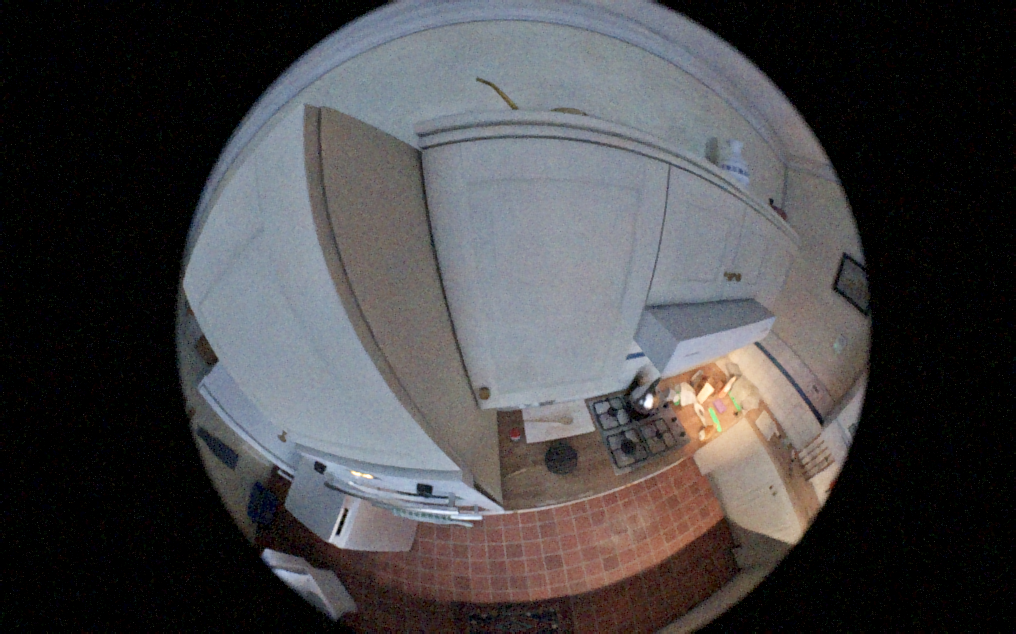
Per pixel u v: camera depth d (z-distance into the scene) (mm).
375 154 128
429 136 214
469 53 234
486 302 431
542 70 303
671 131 416
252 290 81
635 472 814
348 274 123
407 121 357
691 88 254
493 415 1025
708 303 508
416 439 244
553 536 1087
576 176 295
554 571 818
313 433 246
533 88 349
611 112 399
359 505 626
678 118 372
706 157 457
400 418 208
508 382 584
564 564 863
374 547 561
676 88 279
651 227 359
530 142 253
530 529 1151
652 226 358
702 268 432
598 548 940
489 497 580
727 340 413
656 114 380
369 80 203
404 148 185
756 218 329
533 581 751
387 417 206
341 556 542
